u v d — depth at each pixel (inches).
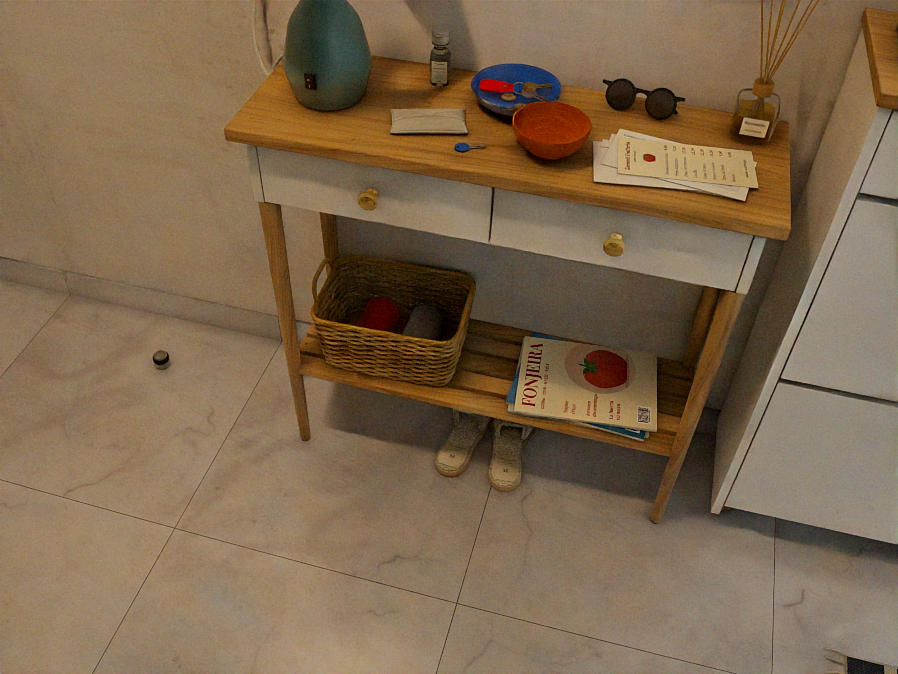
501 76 57.83
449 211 54.65
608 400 68.08
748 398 64.04
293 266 78.71
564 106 52.90
